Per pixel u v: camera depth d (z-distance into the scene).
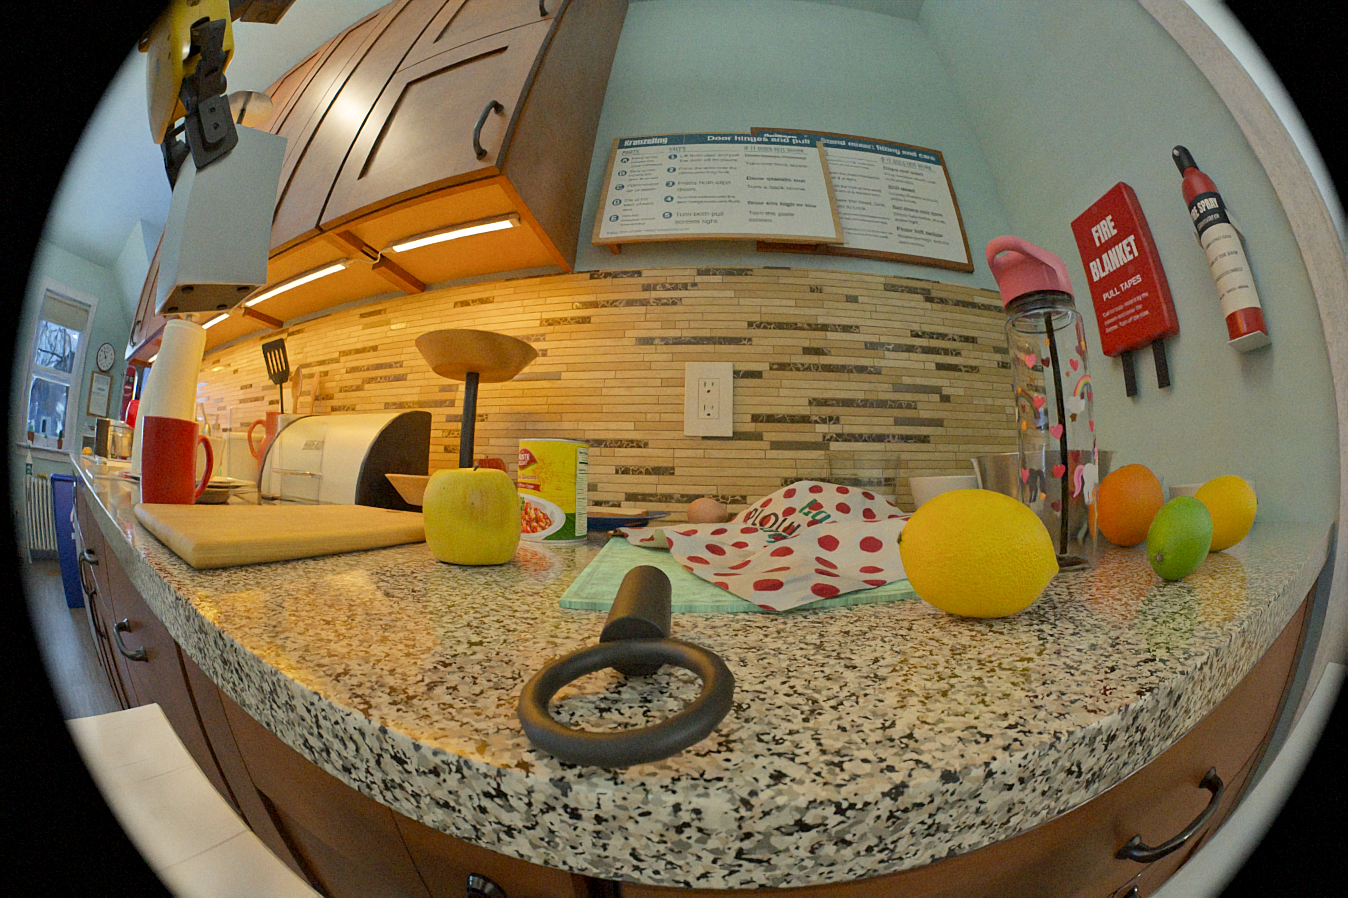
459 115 0.463
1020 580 0.135
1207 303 0.246
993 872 0.070
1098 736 0.057
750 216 0.698
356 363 0.772
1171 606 0.102
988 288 0.709
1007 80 0.540
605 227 0.711
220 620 0.080
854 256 0.724
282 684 0.071
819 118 0.765
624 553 0.343
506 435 0.732
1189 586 0.113
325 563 0.200
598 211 0.722
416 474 0.624
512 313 0.752
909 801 0.061
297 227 0.465
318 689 0.073
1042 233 0.607
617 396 0.724
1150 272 0.329
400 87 0.482
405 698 0.085
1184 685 0.054
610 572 0.266
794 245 0.725
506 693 0.102
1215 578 0.105
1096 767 0.056
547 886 0.081
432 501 0.249
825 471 0.692
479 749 0.072
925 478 0.552
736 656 0.142
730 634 0.166
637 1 0.848
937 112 0.755
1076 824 0.068
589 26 0.612
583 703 0.102
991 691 0.093
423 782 0.067
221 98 0.064
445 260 0.695
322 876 0.089
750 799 0.064
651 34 0.826
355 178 0.460
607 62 0.776
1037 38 0.378
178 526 0.122
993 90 0.605
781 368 0.712
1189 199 0.199
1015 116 0.569
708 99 0.786
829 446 0.696
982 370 0.689
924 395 0.692
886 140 0.738
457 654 0.122
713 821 0.063
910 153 0.732
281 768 0.090
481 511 0.256
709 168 0.733
